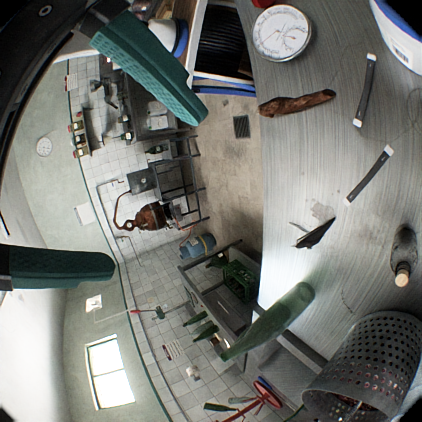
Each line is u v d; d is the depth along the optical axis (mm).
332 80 141
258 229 1728
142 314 1851
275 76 214
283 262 367
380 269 162
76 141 1902
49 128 1579
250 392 914
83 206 2259
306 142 227
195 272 2480
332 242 240
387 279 149
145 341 1502
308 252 294
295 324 378
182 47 394
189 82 501
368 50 66
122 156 2371
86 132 1816
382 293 157
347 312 226
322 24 90
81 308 1896
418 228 97
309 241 240
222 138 1717
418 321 73
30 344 716
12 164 1277
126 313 1870
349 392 72
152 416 725
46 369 694
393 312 126
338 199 212
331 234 239
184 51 412
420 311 78
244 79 705
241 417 701
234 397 896
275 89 228
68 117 1697
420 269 93
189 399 912
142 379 1086
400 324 97
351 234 204
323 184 228
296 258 327
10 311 682
